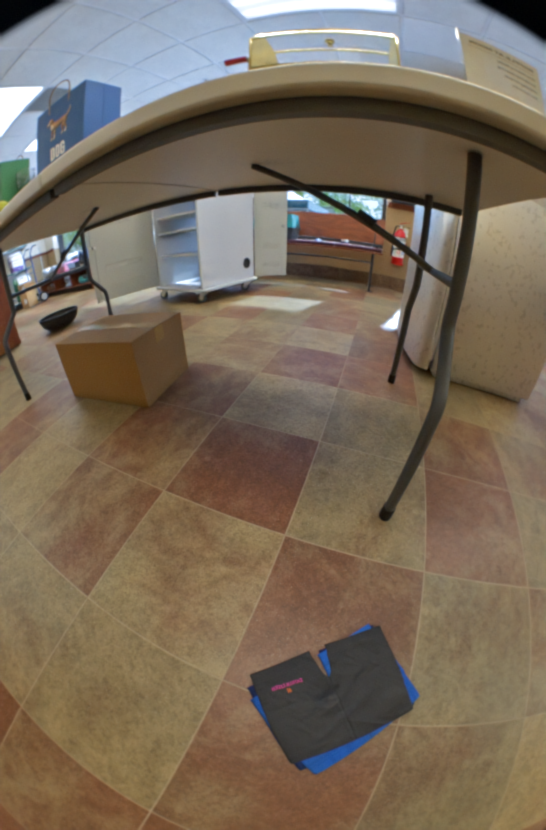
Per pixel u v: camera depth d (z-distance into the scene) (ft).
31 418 2.793
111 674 1.013
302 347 4.056
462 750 0.569
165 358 2.986
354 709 0.919
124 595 1.402
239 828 0.373
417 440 1.375
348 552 1.670
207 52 2.322
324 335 4.486
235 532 1.794
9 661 0.849
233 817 0.434
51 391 3.285
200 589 1.483
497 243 1.969
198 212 4.673
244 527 1.824
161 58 2.172
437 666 1.034
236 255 6.234
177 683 1.043
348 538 1.749
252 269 6.967
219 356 3.812
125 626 1.253
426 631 1.214
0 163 0.836
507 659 0.922
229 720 0.908
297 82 0.390
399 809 0.373
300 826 0.383
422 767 0.567
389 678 1.026
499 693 0.769
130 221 5.109
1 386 3.618
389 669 1.066
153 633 1.248
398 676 1.025
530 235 1.664
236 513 1.909
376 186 1.816
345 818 0.398
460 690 0.879
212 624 1.324
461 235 0.865
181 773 0.630
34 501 1.862
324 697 0.989
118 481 2.094
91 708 0.820
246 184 2.220
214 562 1.624
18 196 0.892
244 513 1.910
